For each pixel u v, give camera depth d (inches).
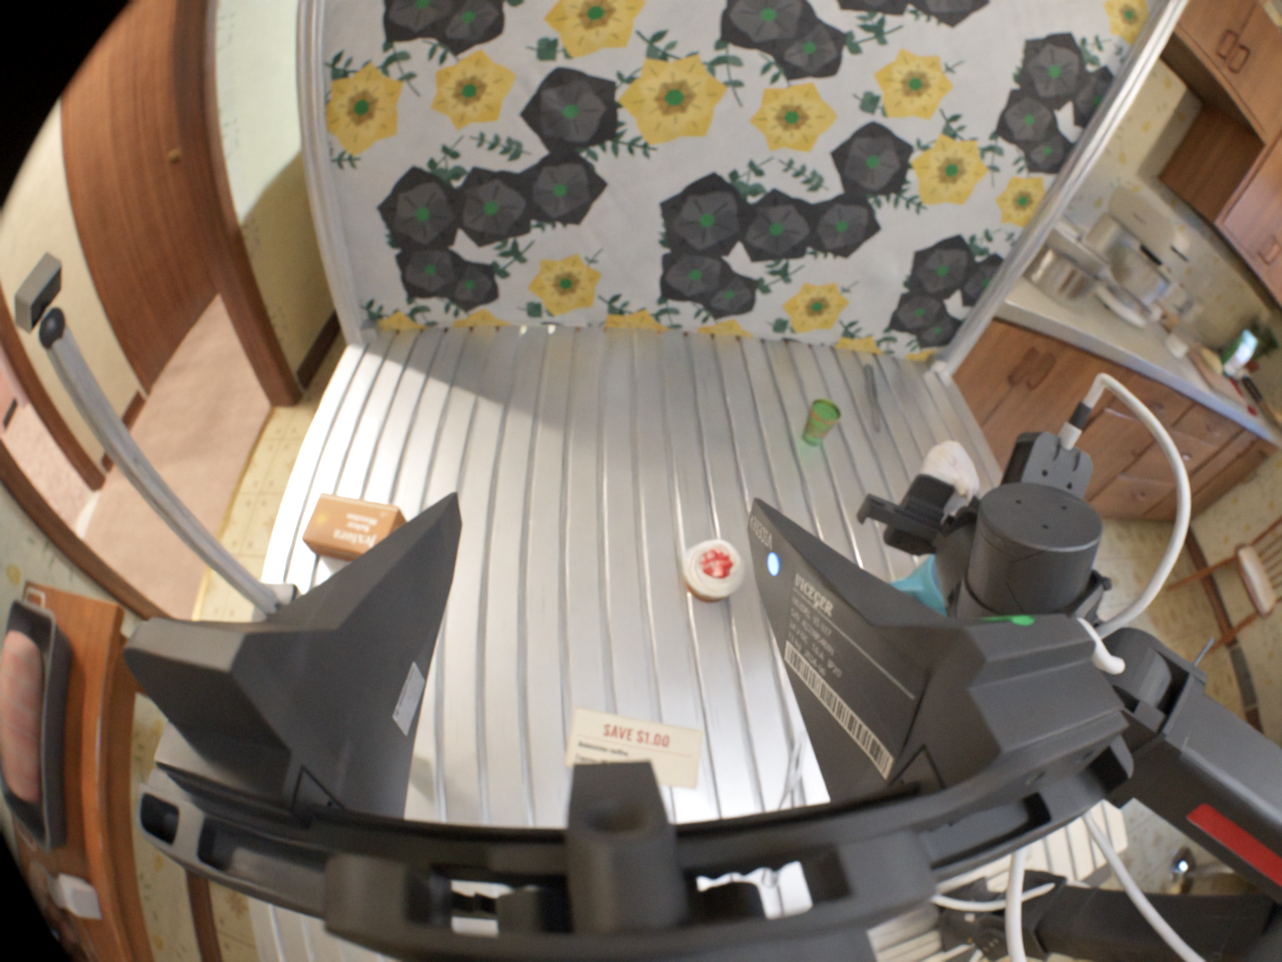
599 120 18.47
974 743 2.33
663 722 18.64
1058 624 2.64
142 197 22.65
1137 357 40.02
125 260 24.94
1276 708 60.36
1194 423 52.95
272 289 39.57
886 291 30.89
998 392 44.91
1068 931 9.44
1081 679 2.60
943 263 29.17
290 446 47.78
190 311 48.35
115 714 9.29
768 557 4.68
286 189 35.05
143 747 17.33
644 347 29.65
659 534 23.09
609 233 24.29
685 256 26.61
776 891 16.31
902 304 32.01
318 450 19.97
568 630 19.59
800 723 20.02
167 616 24.95
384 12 9.48
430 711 16.10
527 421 24.49
